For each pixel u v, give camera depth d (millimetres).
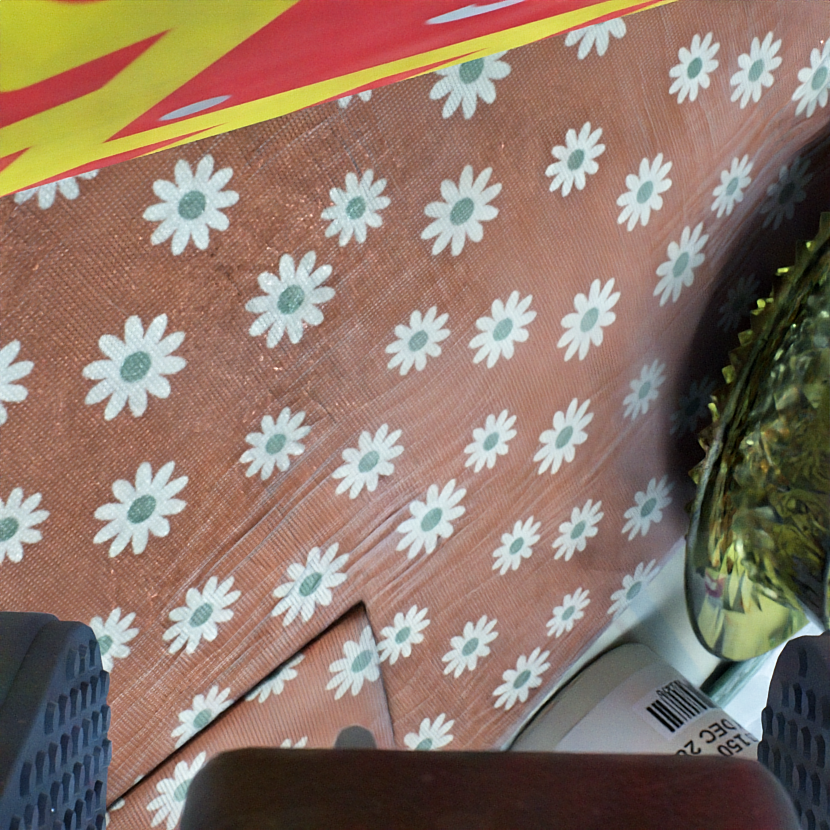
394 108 278
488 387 340
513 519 374
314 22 135
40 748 127
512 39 218
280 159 265
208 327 272
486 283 321
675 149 346
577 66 308
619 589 430
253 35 130
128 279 254
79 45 107
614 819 71
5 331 242
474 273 317
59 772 134
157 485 282
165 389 272
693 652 490
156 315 262
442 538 356
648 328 375
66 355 253
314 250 281
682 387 400
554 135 313
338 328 296
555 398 361
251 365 284
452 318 319
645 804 72
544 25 214
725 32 338
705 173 359
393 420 321
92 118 147
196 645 312
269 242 272
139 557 288
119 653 297
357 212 284
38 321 245
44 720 128
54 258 242
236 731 333
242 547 307
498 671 404
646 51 321
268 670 333
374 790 72
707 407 415
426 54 197
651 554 434
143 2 100
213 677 321
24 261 238
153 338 264
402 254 299
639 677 435
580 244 338
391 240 294
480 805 72
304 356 293
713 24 333
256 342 282
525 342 341
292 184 269
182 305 265
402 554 348
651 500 418
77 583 280
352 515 327
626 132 330
